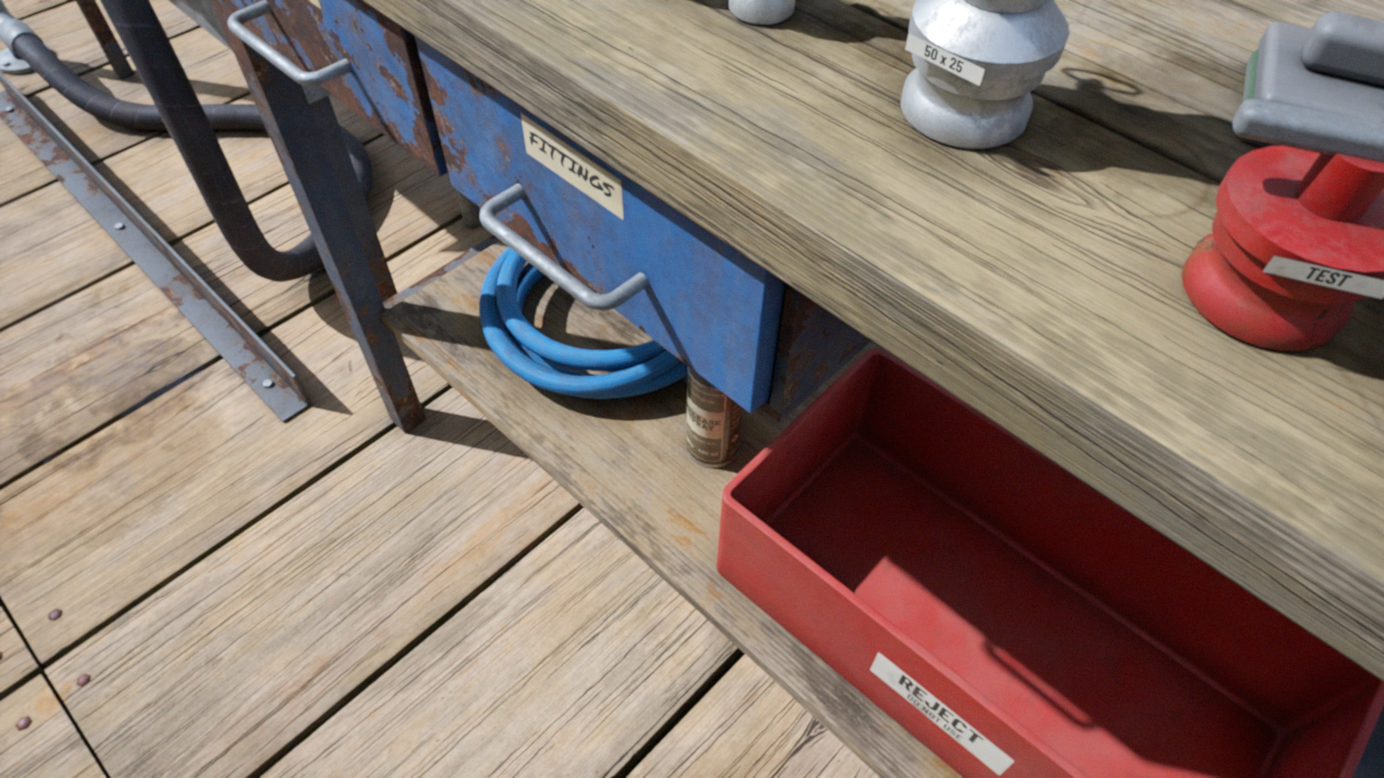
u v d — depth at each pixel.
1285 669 0.833
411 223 1.679
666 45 0.483
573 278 0.558
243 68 0.910
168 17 2.093
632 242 0.547
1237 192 0.340
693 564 0.988
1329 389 0.347
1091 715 0.887
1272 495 0.317
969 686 0.749
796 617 0.899
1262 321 0.351
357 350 1.489
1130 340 0.360
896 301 0.388
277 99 0.925
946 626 0.941
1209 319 0.365
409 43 0.612
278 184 1.743
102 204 1.688
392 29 0.612
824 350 0.562
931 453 1.010
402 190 1.736
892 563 0.984
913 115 0.438
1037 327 0.364
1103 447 0.352
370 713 1.129
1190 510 0.339
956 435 0.961
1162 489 0.343
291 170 0.999
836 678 0.913
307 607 1.214
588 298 0.548
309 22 0.707
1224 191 0.345
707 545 1.002
